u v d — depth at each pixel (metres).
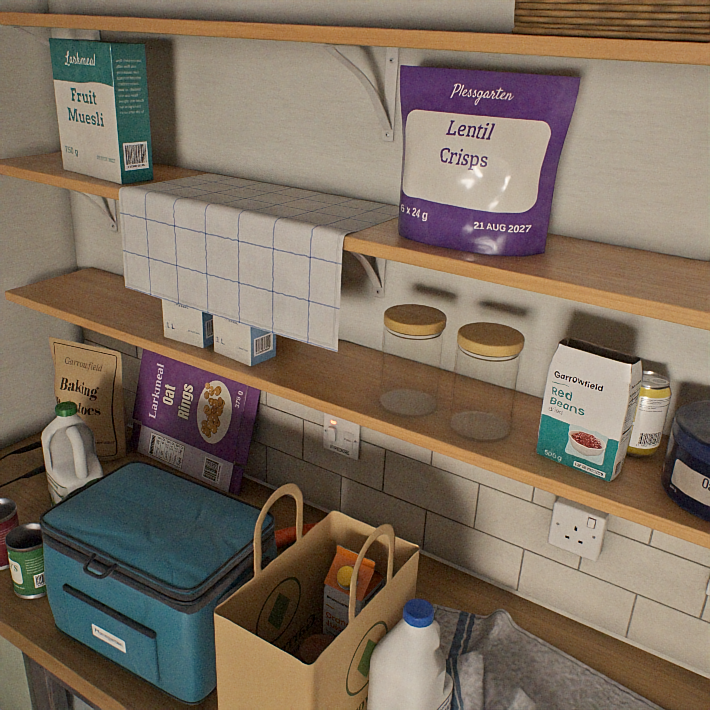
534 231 1.004
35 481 1.649
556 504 1.235
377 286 1.340
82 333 1.884
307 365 1.316
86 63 1.299
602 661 1.240
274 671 0.928
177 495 1.212
